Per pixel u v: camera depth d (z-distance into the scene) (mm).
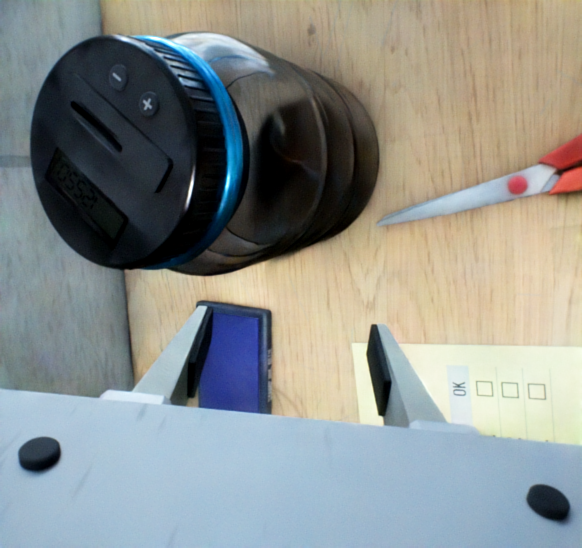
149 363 534
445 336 390
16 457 86
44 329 459
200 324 164
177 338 153
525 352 364
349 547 76
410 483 88
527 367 365
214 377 480
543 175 336
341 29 390
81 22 479
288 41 411
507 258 362
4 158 422
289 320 450
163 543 74
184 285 497
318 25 398
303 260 435
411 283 396
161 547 73
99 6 496
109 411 98
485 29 346
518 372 369
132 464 87
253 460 90
